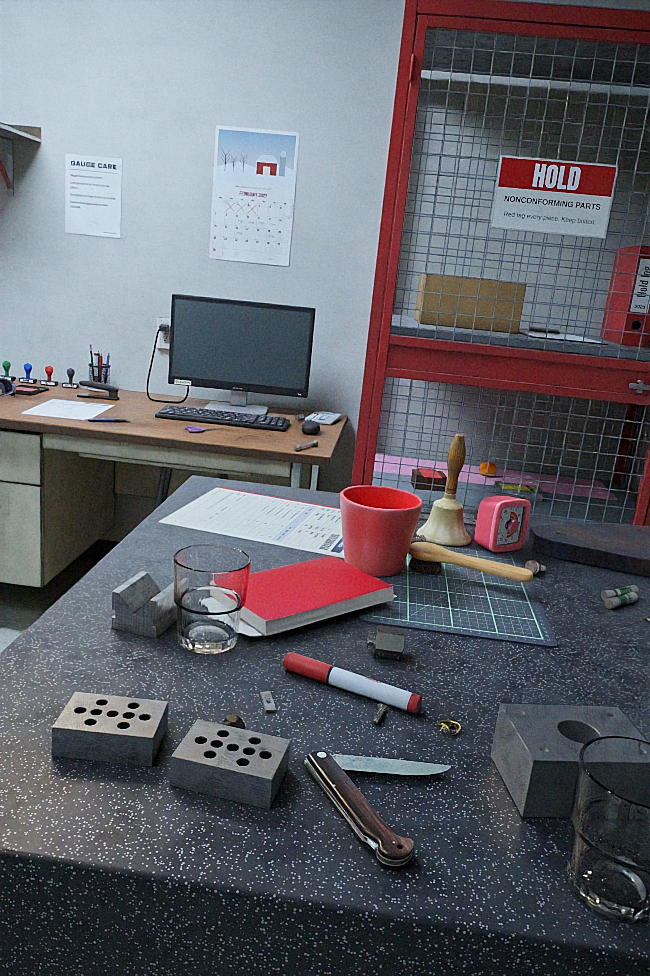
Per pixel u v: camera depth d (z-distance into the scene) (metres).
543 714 0.614
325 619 0.857
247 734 0.591
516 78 2.609
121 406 2.696
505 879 0.507
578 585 1.033
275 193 2.787
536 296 2.788
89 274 2.938
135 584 0.805
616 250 2.676
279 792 0.568
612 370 2.109
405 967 0.478
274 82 2.692
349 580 0.905
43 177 2.861
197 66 2.704
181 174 2.806
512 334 2.317
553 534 1.155
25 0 2.706
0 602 2.798
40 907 0.496
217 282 2.895
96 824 0.519
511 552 1.128
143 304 2.947
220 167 2.783
